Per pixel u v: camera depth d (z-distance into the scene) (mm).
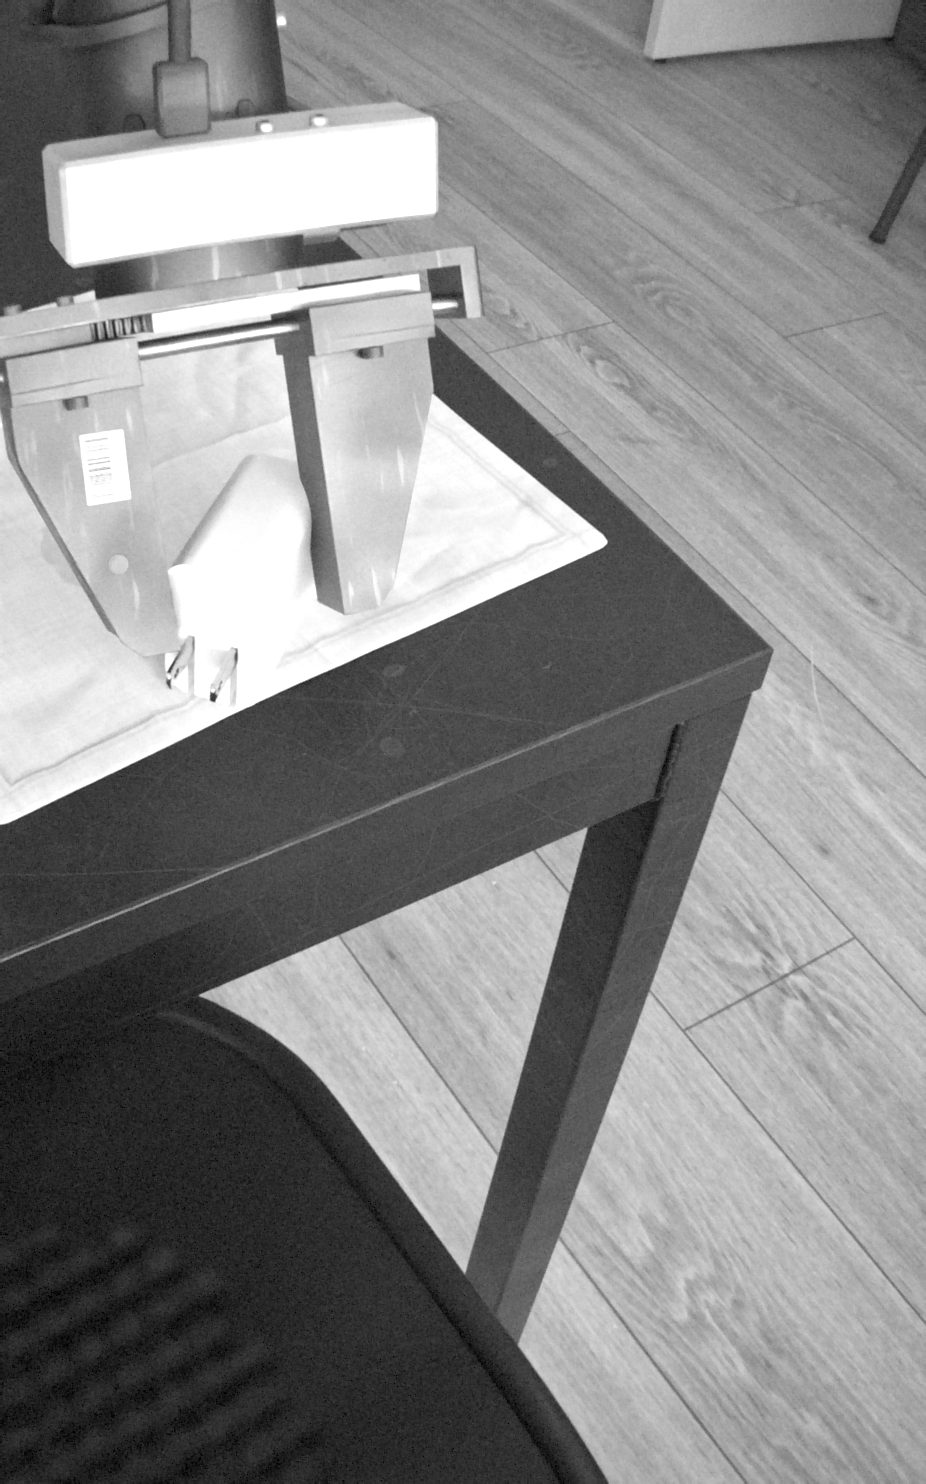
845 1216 1211
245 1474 574
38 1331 599
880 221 2264
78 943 415
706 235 2221
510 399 592
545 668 498
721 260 2177
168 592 433
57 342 424
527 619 511
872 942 1399
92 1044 669
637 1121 1250
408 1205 629
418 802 461
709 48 2670
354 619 500
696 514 1775
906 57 2854
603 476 1800
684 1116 1258
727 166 2389
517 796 495
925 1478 1066
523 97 2469
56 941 409
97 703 464
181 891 426
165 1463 574
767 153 2444
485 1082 1258
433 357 605
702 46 2658
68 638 480
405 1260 619
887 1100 1289
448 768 465
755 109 2561
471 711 481
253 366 586
